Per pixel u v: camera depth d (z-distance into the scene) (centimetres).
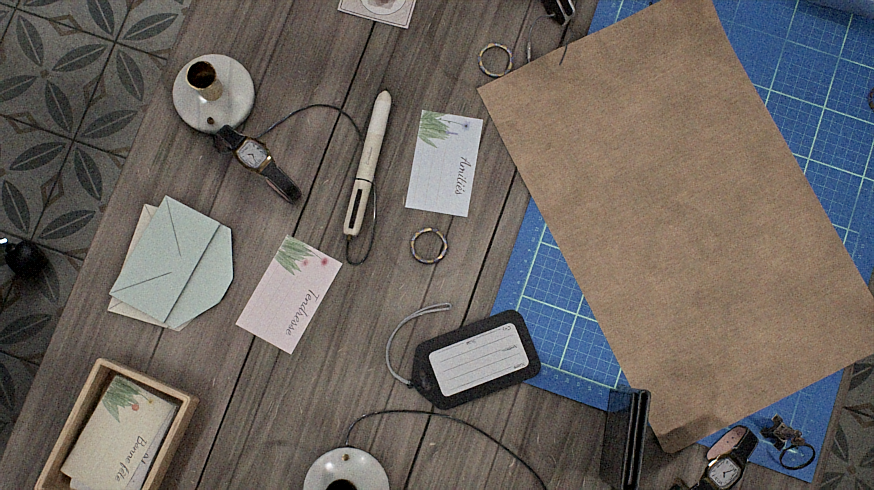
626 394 77.7
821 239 88.0
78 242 181.4
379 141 88.5
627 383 86.0
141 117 185.2
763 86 90.3
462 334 86.5
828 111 90.0
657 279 87.4
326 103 90.2
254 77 90.6
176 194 88.9
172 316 86.7
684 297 87.1
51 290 180.0
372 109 90.2
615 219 88.2
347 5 91.5
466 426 85.7
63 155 184.0
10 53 187.1
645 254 87.7
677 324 86.7
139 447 83.6
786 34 91.1
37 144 184.3
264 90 90.4
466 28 91.4
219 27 91.4
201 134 89.8
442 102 90.3
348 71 90.7
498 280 87.7
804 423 85.5
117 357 86.5
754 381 86.0
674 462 85.2
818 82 90.4
